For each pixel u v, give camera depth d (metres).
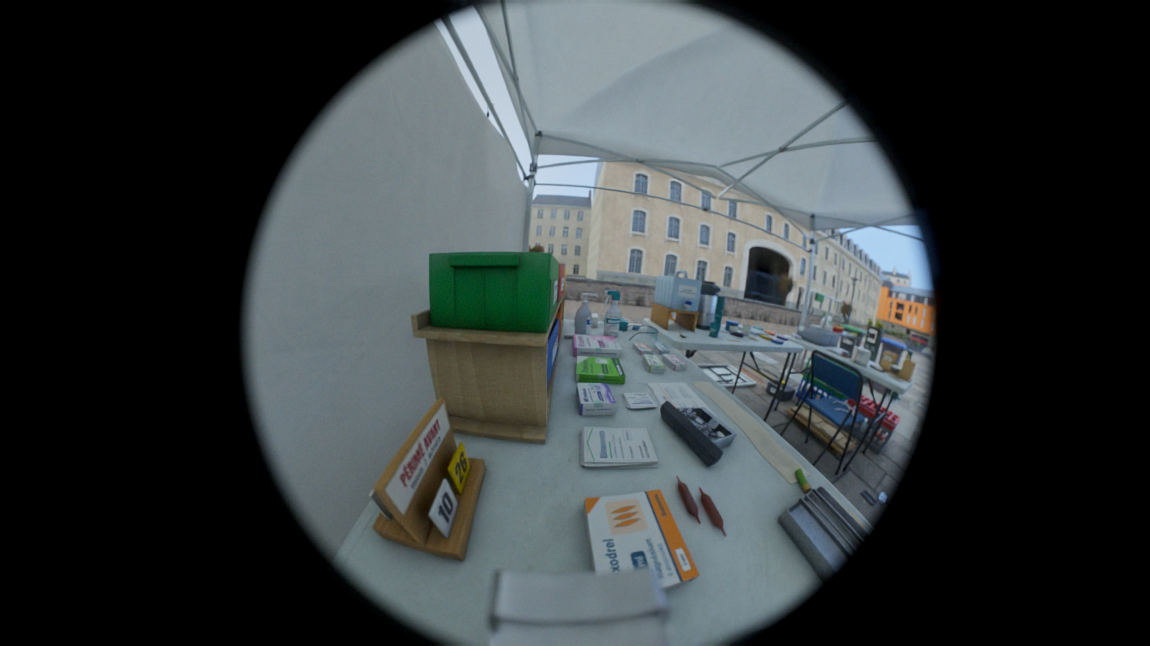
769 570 0.107
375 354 0.320
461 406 0.363
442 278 0.293
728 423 0.423
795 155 0.872
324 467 0.151
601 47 0.464
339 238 0.198
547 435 0.378
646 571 0.054
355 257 0.244
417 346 0.470
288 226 0.097
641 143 1.290
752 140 0.919
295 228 0.110
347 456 0.208
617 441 0.360
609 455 0.326
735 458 0.315
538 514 0.220
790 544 0.128
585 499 0.228
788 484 0.227
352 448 0.225
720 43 0.377
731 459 0.314
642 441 0.361
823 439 1.045
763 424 0.405
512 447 0.335
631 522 0.196
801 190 1.178
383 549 0.104
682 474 0.294
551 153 1.330
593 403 0.446
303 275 0.143
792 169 0.999
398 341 0.395
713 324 1.213
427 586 0.090
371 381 0.305
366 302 0.289
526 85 0.704
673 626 0.078
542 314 0.323
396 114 0.202
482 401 0.362
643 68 0.670
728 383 2.141
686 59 0.538
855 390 0.608
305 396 0.148
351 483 0.196
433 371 0.341
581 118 1.088
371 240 0.274
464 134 0.473
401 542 0.120
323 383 0.187
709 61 0.504
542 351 0.345
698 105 0.803
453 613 0.073
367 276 0.283
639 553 0.156
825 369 0.846
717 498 0.238
